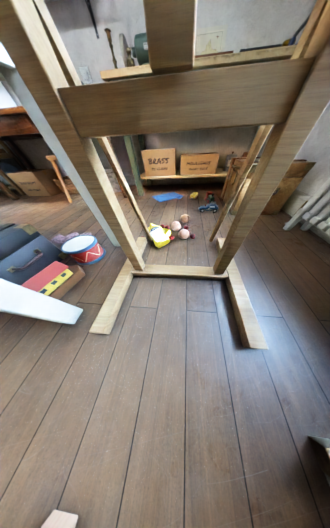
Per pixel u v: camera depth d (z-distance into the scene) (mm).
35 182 1535
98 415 281
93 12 905
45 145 1576
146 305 469
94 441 257
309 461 230
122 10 892
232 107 159
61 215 1157
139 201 1339
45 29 158
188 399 293
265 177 215
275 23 885
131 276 552
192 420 270
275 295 473
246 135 1354
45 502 215
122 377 326
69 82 196
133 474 229
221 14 875
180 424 267
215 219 950
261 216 950
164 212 1093
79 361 355
